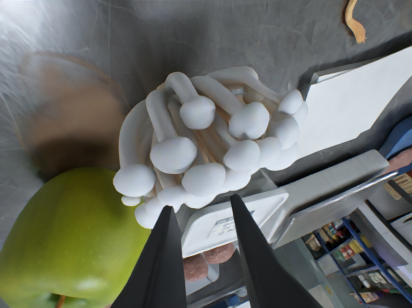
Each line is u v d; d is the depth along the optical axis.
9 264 0.132
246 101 0.131
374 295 3.427
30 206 0.150
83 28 0.117
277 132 0.111
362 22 0.183
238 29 0.149
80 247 0.131
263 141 0.106
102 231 0.140
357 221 2.211
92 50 0.126
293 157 0.133
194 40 0.144
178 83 0.119
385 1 0.178
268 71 0.186
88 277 0.131
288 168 0.351
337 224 3.091
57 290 0.129
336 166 0.390
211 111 0.104
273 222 0.413
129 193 0.109
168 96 0.144
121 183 0.106
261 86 0.118
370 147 0.418
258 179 0.247
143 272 0.054
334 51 0.196
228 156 0.100
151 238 0.064
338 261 3.631
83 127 0.161
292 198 0.364
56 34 0.115
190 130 0.122
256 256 0.053
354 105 0.262
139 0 0.117
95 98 0.148
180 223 0.264
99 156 0.187
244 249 0.056
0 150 0.151
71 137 0.163
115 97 0.153
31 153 0.161
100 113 0.157
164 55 0.144
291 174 0.374
